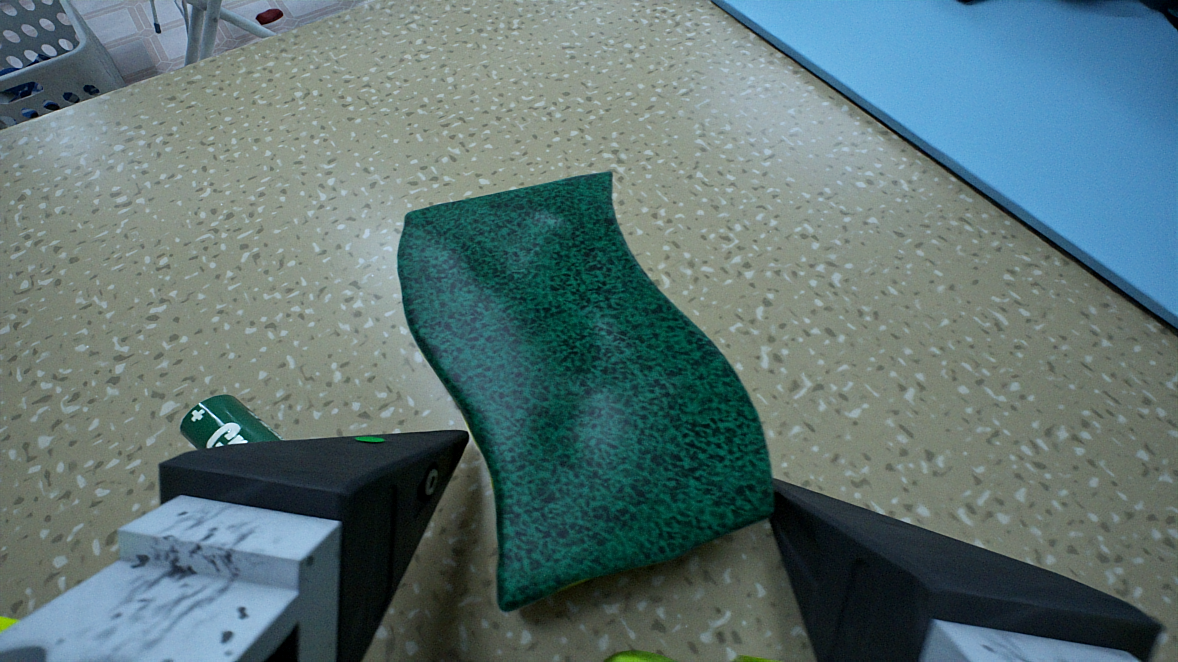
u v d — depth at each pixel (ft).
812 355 0.472
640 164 0.583
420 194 0.555
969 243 0.537
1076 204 0.542
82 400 0.439
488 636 0.362
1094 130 0.597
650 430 0.343
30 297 0.486
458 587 0.377
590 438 0.346
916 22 0.696
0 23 4.604
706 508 0.320
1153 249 0.514
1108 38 0.685
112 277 0.498
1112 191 0.552
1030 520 0.406
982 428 0.442
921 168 0.588
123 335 0.469
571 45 0.684
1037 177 0.560
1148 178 0.562
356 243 0.523
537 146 0.593
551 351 0.370
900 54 0.661
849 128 0.617
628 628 0.366
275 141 0.589
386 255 0.516
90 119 0.600
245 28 3.452
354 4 5.638
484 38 0.687
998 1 0.723
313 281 0.500
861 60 0.654
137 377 0.449
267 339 0.469
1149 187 0.555
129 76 5.003
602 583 0.380
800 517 0.299
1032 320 0.494
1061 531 0.403
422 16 0.708
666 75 0.658
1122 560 0.394
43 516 0.394
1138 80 0.643
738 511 0.318
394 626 0.364
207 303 0.486
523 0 0.731
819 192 0.567
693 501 0.322
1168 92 0.633
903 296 0.504
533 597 0.294
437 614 0.368
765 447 0.339
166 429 0.428
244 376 0.452
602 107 0.627
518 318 0.380
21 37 4.743
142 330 0.471
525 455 0.335
